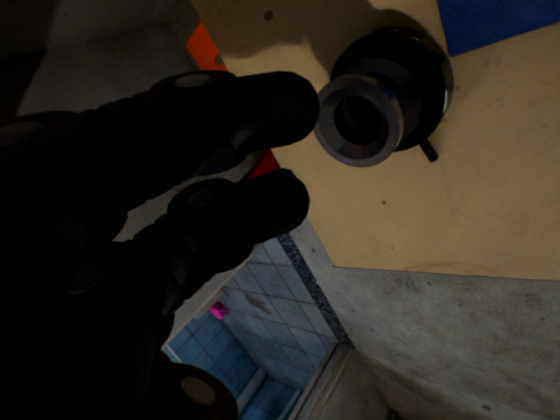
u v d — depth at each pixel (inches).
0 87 33.63
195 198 3.25
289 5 5.24
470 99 4.46
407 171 5.72
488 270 5.88
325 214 7.70
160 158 2.39
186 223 2.97
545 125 4.11
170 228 2.92
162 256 2.74
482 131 4.61
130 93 43.30
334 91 3.94
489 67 4.12
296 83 2.86
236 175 54.38
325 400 64.98
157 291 2.67
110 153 2.16
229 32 6.28
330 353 74.48
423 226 6.20
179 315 44.86
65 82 37.97
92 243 2.13
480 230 5.52
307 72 5.77
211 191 3.29
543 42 3.66
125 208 2.43
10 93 34.18
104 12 35.60
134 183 2.32
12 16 27.60
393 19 4.46
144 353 2.35
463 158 4.99
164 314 2.83
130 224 41.58
